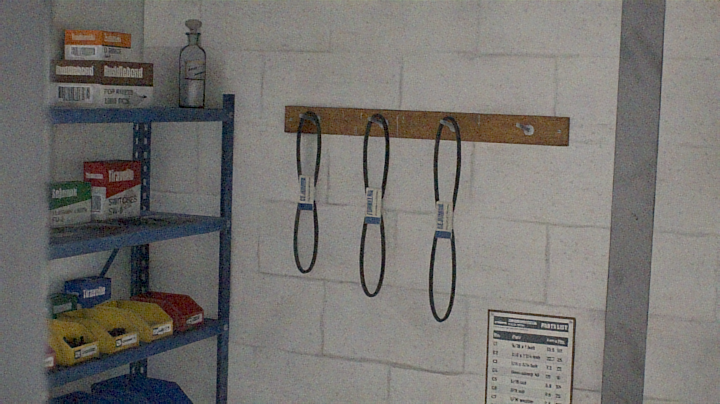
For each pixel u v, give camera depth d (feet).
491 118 9.346
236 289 10.527
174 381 10.879
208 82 10.496
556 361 9.309
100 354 8.916
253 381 10.520
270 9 10.189
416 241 9.761
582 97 9.096
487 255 9.509
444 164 9.609
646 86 8.869
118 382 10.336
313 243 10.163
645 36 8.846
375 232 9.910
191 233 9.785
